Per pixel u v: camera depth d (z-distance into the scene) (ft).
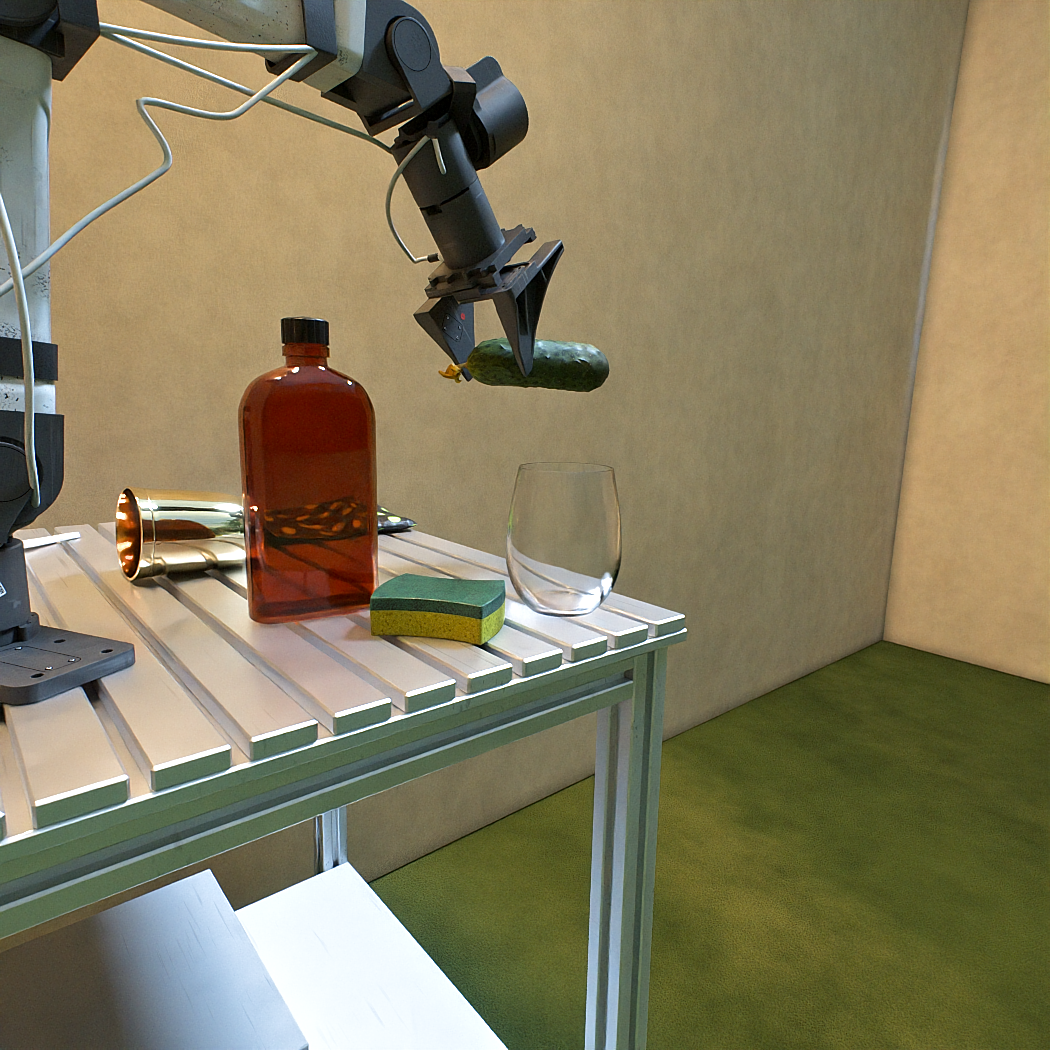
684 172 5.485
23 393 1.367
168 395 3.396
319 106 3.647
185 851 1.135
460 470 4.556
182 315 3.383
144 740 1.132
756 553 7.034
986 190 8.012
